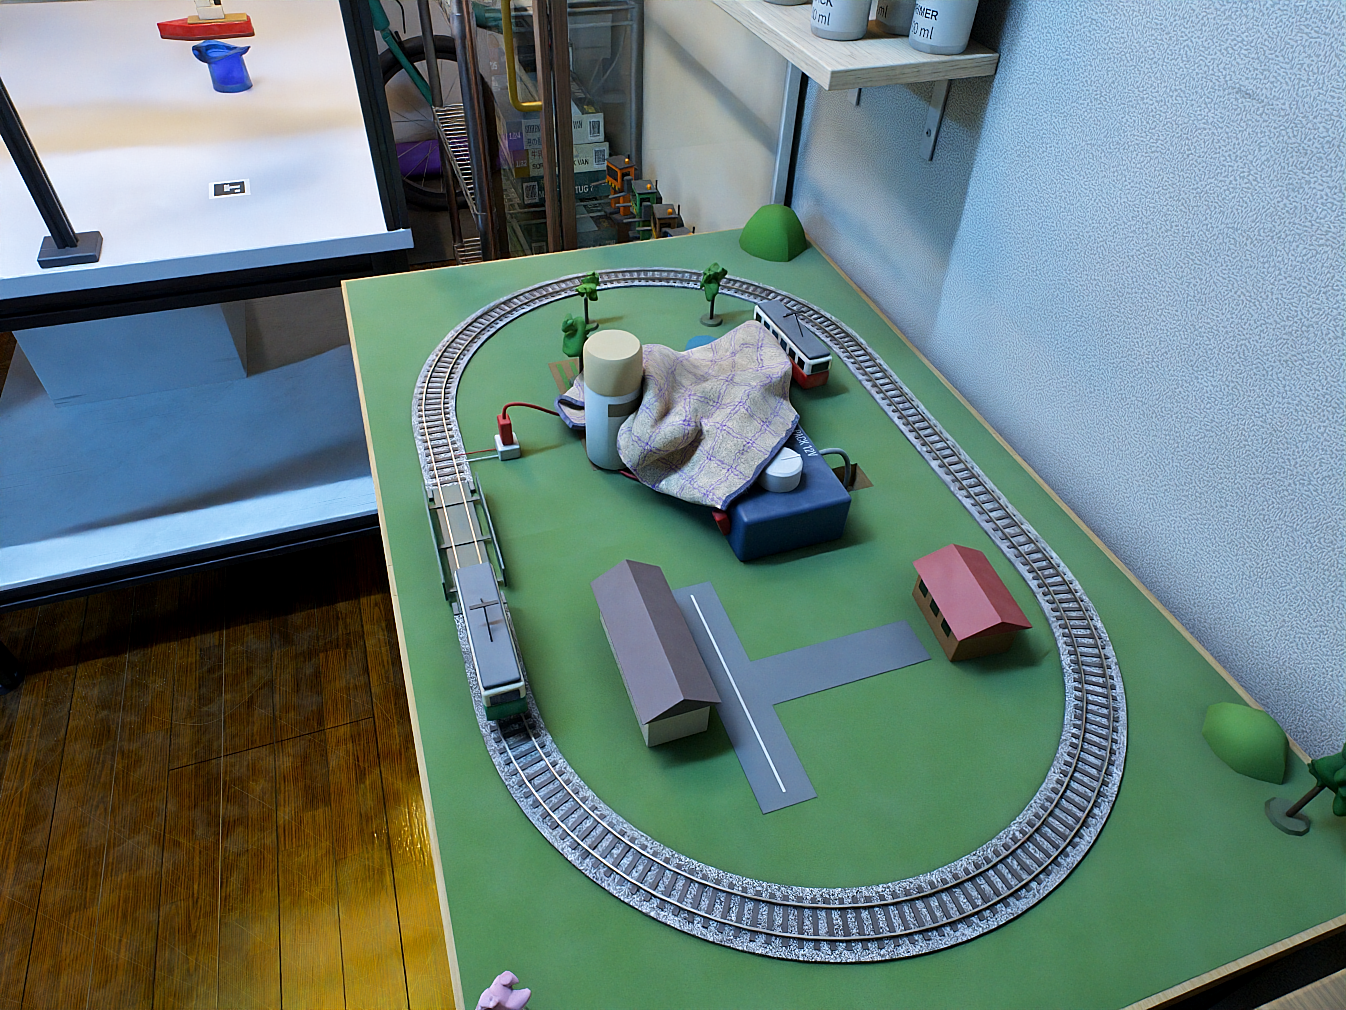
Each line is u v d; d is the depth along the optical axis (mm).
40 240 1063
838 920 526
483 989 495
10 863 1228
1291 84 550
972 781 598
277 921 1183
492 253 1733
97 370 1554
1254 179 585
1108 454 756
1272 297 589
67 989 1118
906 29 803
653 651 600
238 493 1435
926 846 564
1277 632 638
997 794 591
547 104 1017
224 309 1583
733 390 763
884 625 691
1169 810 588
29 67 1471
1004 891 542
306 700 1430
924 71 765
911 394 909
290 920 1185
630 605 631
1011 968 513
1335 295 551
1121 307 710
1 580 1288
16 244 1054
